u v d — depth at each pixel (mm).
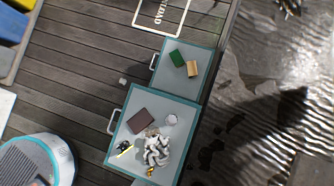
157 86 987
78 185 1317
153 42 1331
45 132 1286
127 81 1333
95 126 1339
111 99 1340
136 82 1322
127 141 673
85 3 1452
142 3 1374
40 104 1429
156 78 992
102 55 1385
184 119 652
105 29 1402
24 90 1464
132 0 1390
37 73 1461
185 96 958
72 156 1239
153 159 640
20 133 1433
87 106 1364
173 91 970
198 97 951
